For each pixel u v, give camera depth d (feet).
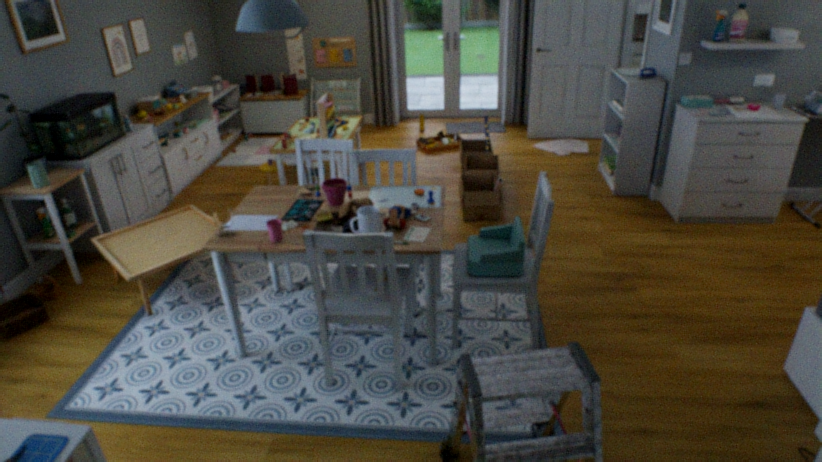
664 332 10.250
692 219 14.040
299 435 8.478
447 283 12.110
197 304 11.822
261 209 10.181
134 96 17.044
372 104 22.482
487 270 9.442
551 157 18.813
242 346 10.053
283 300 11.814
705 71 13.697
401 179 17.655
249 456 8.154
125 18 16.492
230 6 21.850
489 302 11.394
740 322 10.385
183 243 12.122
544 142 20.086
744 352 9.631
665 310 10.852
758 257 12.435
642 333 10.260
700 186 13.501
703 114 12.969
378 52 21.519
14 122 12.362
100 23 15.332
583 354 6.097
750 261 12.301
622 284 11.747
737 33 12.842
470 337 10.410
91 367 10.102
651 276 11.966
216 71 22.774
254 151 20.813
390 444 8.245
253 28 7.974
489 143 18.132
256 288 12.288
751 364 9.350
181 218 13.299
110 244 12.244
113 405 9.201
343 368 9.802
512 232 9.937
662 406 8.628
